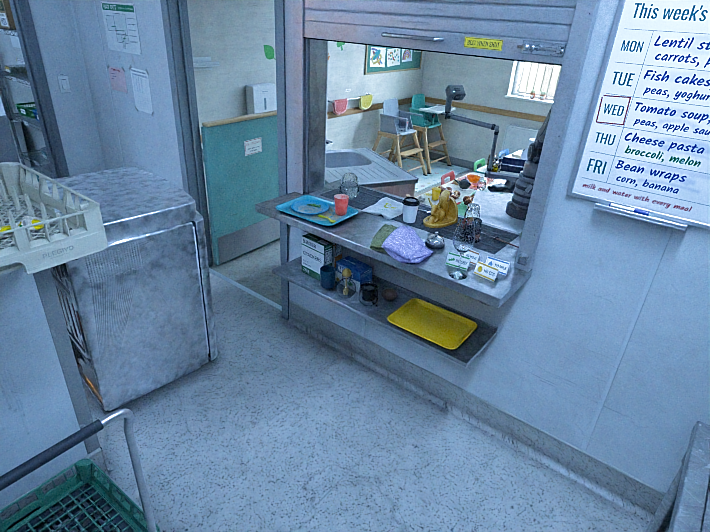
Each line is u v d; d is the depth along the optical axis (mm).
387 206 2493
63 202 1226
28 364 1662
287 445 2270
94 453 1994
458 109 6274
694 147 1495
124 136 3688
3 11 3609
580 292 1890
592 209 1756
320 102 2478
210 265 3751
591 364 1964
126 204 2219
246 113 4376
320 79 2423
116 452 2188
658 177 1582
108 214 2109
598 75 1599
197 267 2416
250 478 2103
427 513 1998
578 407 2069
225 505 1985
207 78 3952
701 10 1375
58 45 3533
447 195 2292
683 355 1734
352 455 2237
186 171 3309
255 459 2191
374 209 2462
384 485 2105
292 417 2425
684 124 1490
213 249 3692
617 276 1782
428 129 6644
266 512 1967
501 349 2212
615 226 1727
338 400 2545
